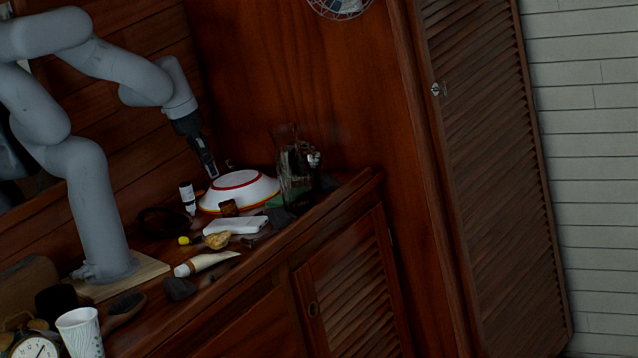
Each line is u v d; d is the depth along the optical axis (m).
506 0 3.295
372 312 2.984
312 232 2.769
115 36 2.955
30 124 2.542
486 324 3.178
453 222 3.037
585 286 3.612
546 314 3.487
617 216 3.469
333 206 2.840
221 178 3.085
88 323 2.253
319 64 3.008
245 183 3.008
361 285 2.947
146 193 3.044
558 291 3.554
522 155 3.357
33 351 2.244
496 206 3.234
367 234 2.966
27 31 2.437
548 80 3.418
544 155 3.515
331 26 2.947
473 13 3.132
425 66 2.911
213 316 2.514
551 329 3.511
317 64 3.011
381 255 3.019
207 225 2.926
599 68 3.325
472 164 3.124
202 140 2.806
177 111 2.805
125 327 2.464
